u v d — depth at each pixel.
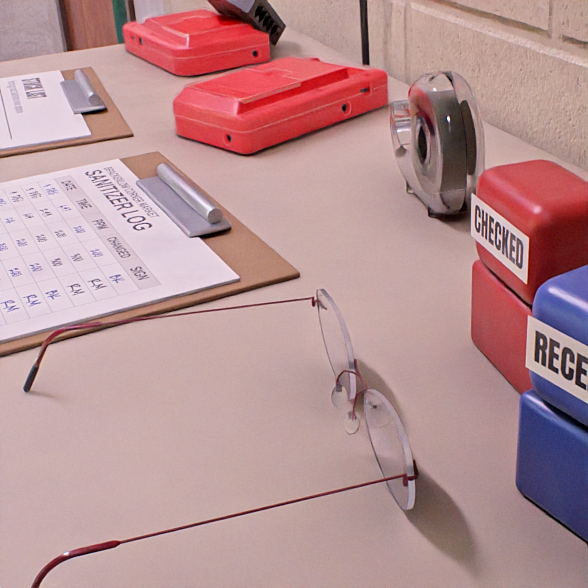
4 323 0.459
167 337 0.447
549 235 0.344
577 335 0.280
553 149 0.652
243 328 0.450
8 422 0.393
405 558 0.309
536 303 0.294
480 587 0.295
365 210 0.566
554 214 0.342
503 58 0.685
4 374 0.427
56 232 0.554
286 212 0.572
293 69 0.730
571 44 0.609
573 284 0.288
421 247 0.516
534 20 0.641
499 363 0.396
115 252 0.523
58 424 0.390
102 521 0.335
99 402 0.402
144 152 0.689
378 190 0.593
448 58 0.757
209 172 0.642
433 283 0.478
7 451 0.375
